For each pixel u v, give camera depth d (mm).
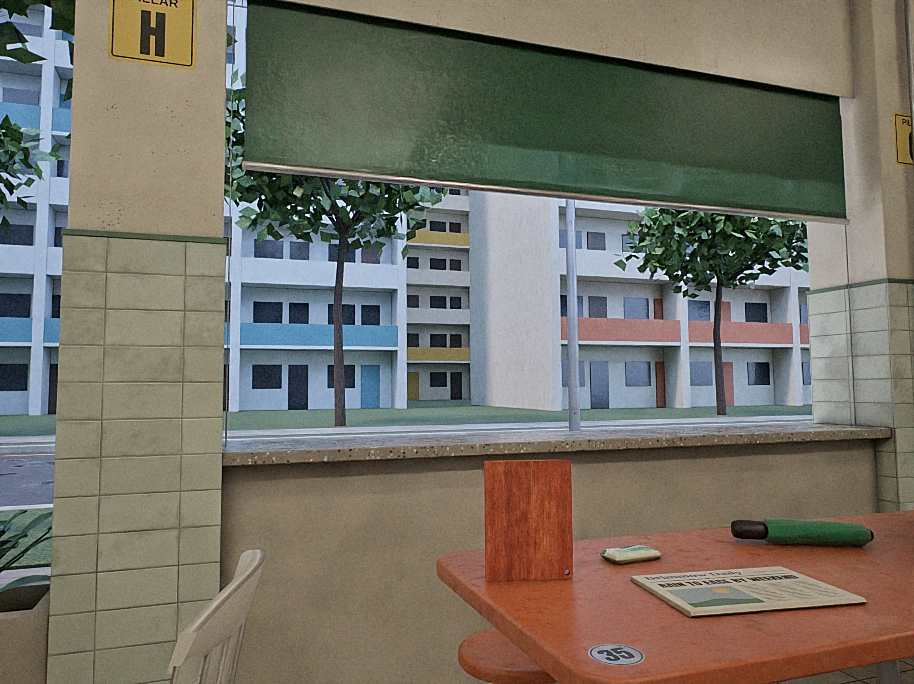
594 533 2410
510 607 1039
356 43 2296
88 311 1850
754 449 2664
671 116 2698
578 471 2408
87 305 1851
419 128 2348
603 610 1022
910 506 2779
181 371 1916
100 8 1923
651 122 2665
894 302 2832
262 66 2188
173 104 1968
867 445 2856
